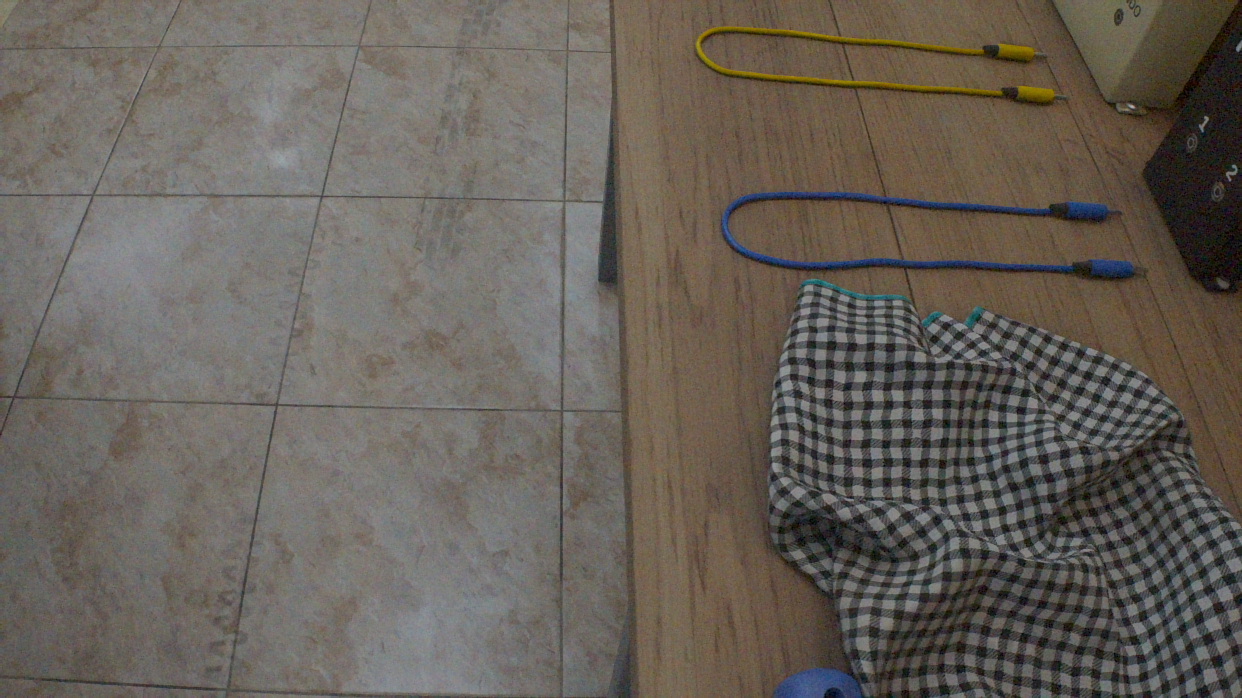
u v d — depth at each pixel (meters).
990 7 0.657
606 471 1.362
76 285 1.460
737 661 0.367
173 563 1.212
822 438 0.420
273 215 1.583
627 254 0.484
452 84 1.817
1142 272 0.508
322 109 1.747
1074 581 0.366
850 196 0.521
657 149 0.531
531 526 1.301
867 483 0.415
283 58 1.826
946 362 0.424
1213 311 0.503
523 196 1.658
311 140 1.696
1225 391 0.470
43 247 1.499
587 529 1.307
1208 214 0.497
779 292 0.479
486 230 1.605
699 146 0.536
